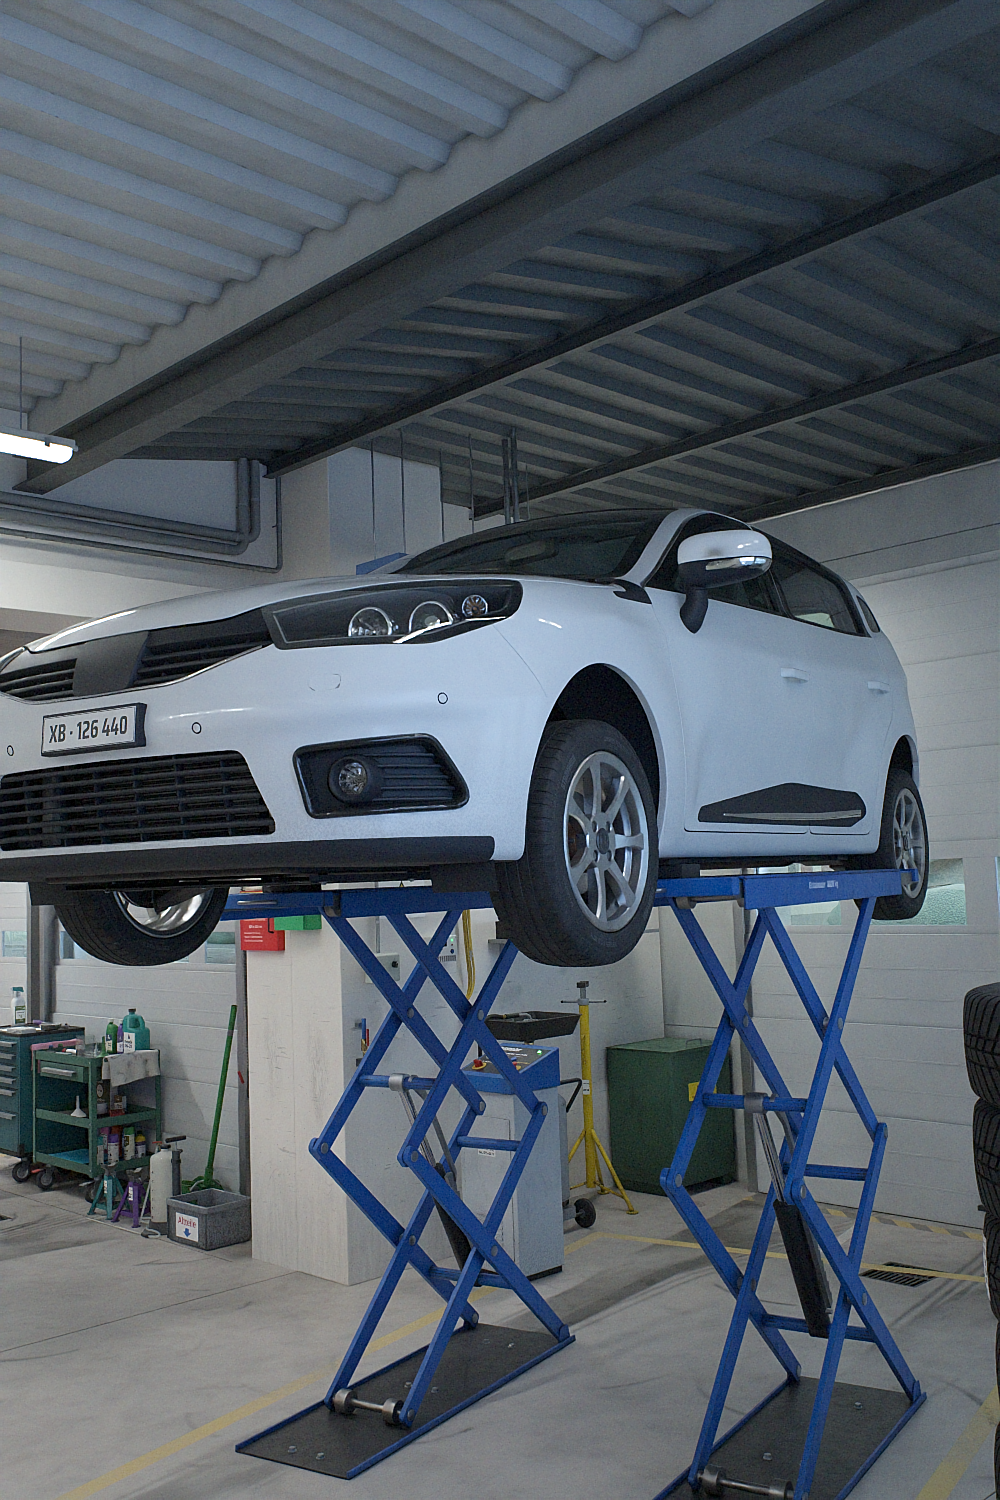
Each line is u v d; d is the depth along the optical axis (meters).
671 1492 4.158
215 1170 8.215
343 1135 6.511
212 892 4.335
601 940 3.300
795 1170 4.090
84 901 3.948
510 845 3.078
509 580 3.315
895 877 4.942
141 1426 4.846
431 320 5.095
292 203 4.381
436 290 4.207
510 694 3.069
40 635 8.368
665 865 3.912
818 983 7.824
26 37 3.507
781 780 4.540
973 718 7.295
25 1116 9.062
